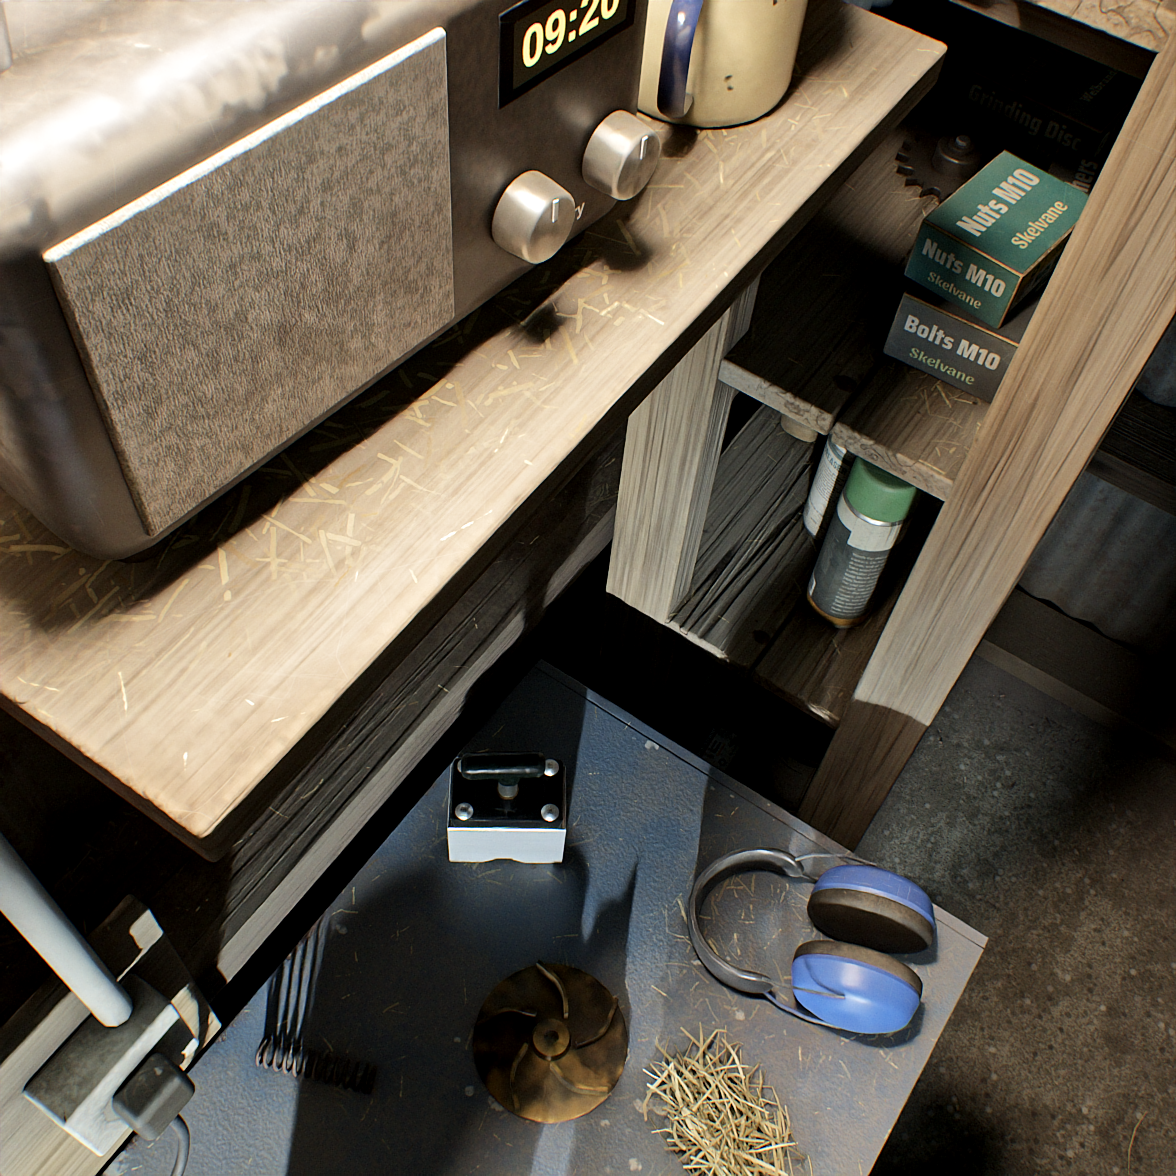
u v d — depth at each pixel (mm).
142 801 373
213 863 954
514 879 1062
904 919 983
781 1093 981
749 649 1217
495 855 1057
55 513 368
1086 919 2064
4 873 547
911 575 979
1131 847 2141
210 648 395
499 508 433
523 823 1008
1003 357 897
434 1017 995
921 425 918
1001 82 1074
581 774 1120
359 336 404
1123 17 613
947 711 2265
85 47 308
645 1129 959
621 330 485
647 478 1088
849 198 1054
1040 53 1102
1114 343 738
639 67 450
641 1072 982
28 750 878
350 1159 934
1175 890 2103
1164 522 2088
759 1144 951
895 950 1021
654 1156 949
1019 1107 1892
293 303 369
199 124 310
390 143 362
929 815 2149
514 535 448
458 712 1083
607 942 1038
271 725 382
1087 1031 1963
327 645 399
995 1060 1928
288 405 396
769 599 1251
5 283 293
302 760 392
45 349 313
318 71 330
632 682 1352
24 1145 752
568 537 1145
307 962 1012
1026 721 2265
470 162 400
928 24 1595
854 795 1249
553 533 1147
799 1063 994
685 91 507
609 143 442
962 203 887
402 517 429
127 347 328
